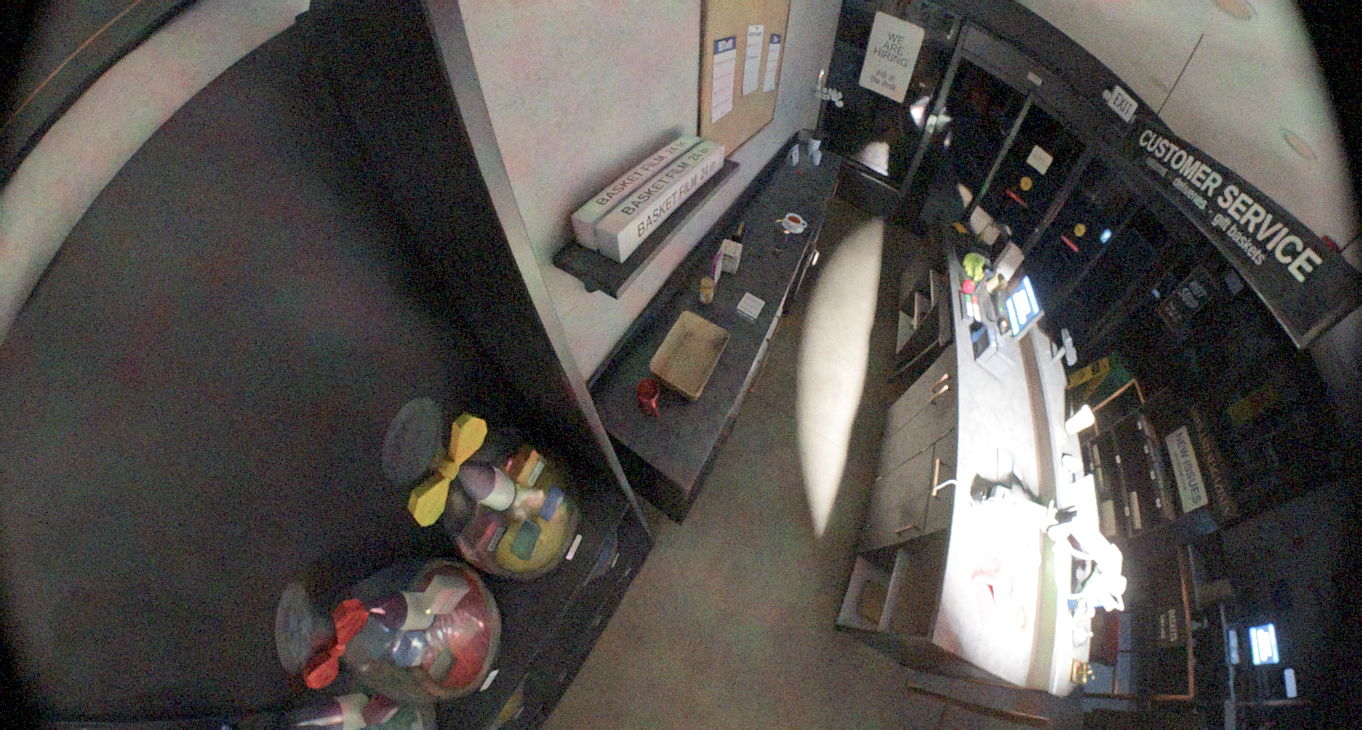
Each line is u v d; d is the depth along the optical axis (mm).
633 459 1145
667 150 834
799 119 2314
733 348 1237
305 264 220
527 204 568
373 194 271
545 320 231
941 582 755
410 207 262
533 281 203
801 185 1956
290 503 257
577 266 673
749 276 1450
